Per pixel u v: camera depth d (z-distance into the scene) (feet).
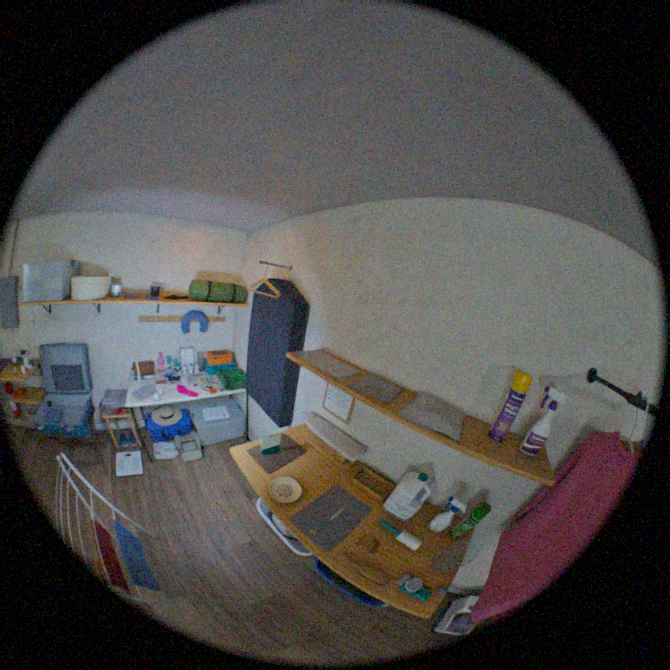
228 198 3.233
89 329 2.912
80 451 1.766
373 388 2.355
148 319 4.467
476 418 1.834
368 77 0.548
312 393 3.883
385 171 1.874
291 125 1.234
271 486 2.158
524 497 1.026
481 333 1.862
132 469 2.795
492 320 1.763
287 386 3.969
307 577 1.862
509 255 1.540
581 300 0.873
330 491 2.299
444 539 1.302
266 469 2.487
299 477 2.490
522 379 1.224
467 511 1.590
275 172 2.254
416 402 2.101
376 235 2.819
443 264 2.157
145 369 4.321
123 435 3.552
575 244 0.820
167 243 4.340
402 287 2.579
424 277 2.351
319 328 3.714
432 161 1.394
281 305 3.873
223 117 0.974
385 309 2.774
